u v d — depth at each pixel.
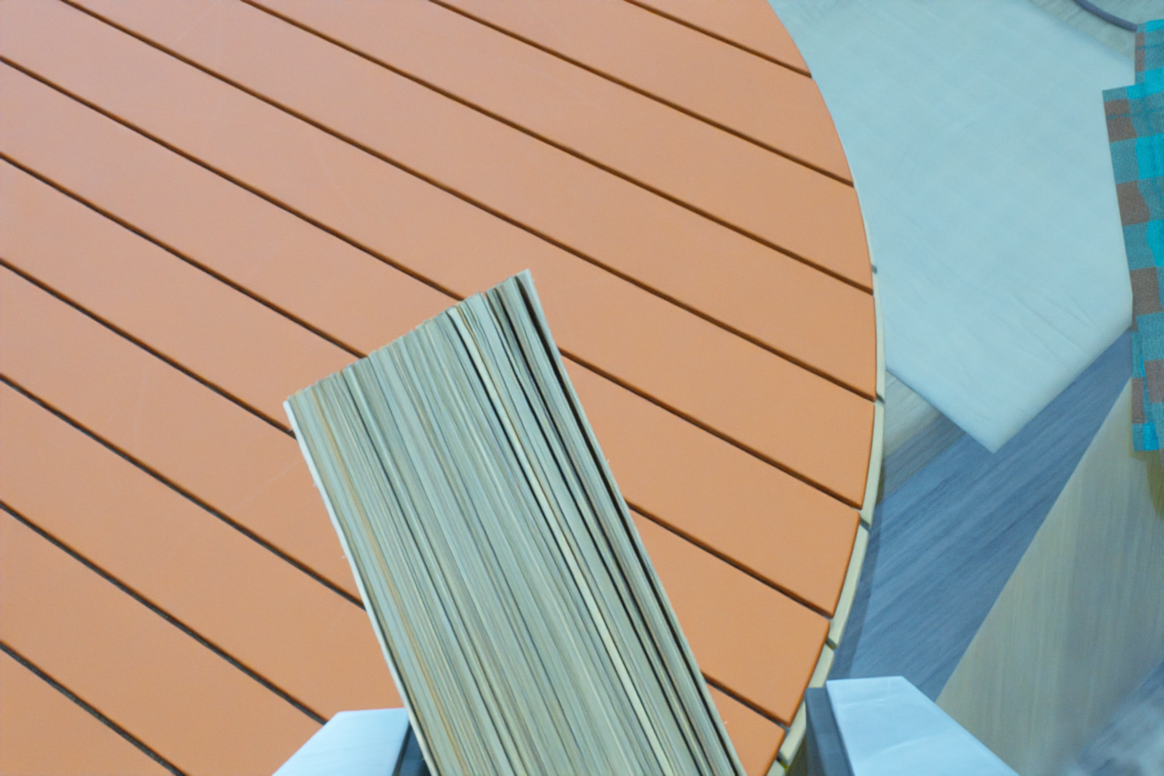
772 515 0.343
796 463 0.349
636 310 0.374
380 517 0.158
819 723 0.163
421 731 0.154
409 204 0.397
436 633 0.156
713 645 0.330
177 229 0.402
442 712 0.153
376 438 0.160
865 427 0.351
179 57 0.434
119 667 0.343
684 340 0.368
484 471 0.159
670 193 0.390
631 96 0.406
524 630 0.155
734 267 0.376
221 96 0.423
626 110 0.404
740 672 0.326
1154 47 0.416
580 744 0.152
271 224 0.399
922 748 0.154
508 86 0.413
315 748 0.164
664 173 0.393
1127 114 0.406
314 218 0.399
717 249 0.380
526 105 0.409
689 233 0.383
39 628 0.350
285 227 0.398
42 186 0.414
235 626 0.345
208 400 0.375
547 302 0.378
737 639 0.330
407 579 0.157
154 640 0.345
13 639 0.349
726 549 0.340
